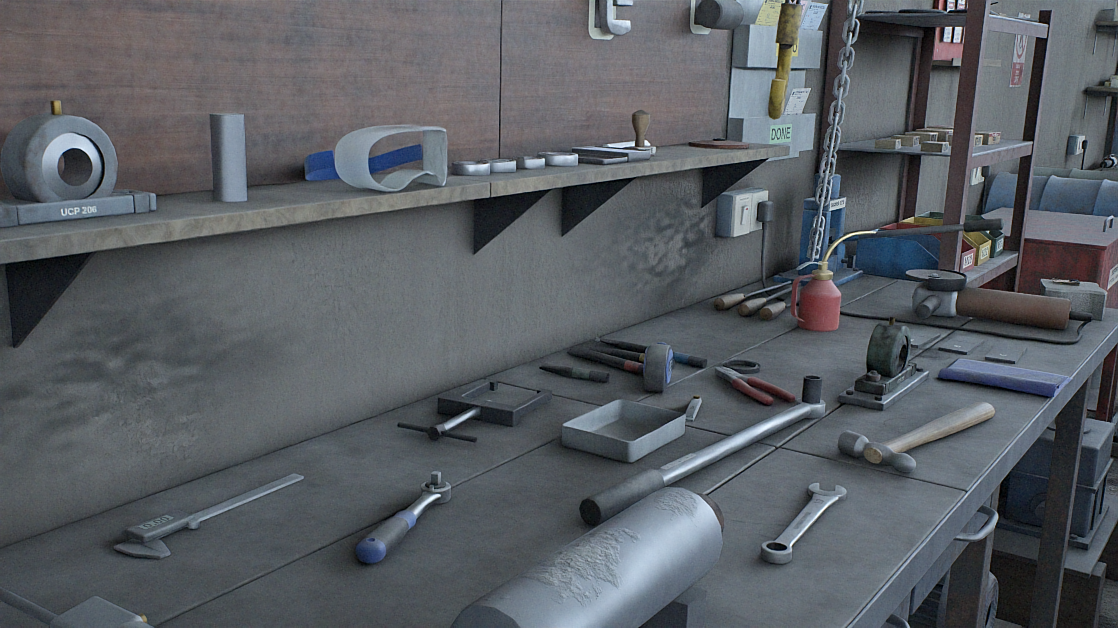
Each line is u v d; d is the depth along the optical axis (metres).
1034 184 4.154
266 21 1.280
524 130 1.726
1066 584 2.743
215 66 1.232
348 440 1.455
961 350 1.989
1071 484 2.449
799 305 2.148
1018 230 3.247
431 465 1.375
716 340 2.033
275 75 1.303
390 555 1.126
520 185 1.479
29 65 1.058
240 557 1.113
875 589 1.085
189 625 0.981
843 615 1.032
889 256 2.786
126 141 1.155
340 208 1.210
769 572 1.113
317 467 1.358
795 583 1.092
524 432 1.505
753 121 2.365
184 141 1.213
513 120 1.698
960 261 2.848
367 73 1.426
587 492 1.303
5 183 0.999
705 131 2.234
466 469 1.365
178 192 1.217
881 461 1.412
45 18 1.064
